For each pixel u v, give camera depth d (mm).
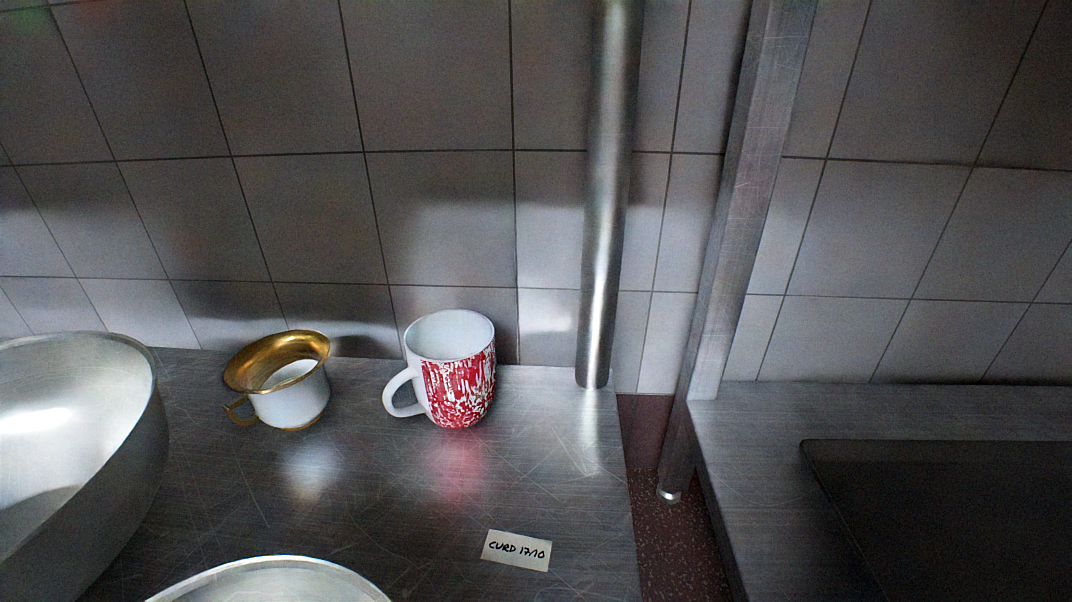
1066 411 435
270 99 398
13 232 497
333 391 461
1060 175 375
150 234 484
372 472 370
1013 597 277
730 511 353
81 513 220
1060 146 362
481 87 382
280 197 449
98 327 569
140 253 499
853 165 390
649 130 391
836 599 288
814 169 395
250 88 393
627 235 445
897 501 350
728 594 470
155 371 303
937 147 374
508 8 348
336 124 407
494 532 321
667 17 343
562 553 307
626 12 286
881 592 273
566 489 355
